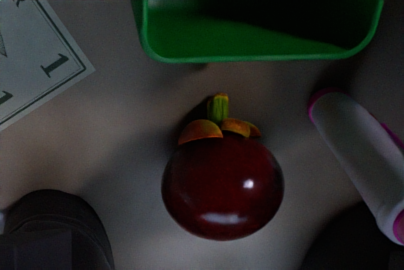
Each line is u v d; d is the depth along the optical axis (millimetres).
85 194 340
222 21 260
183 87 300
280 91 298
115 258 365
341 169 321
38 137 321
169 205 288
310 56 224
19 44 292
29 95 307
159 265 366
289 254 355
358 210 328
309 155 317
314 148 315
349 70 290
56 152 325
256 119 307
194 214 276
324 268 327
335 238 329
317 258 337
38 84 303
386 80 292
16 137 322
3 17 285
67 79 301
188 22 262
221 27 254
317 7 261
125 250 361
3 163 331
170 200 286
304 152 316
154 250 359
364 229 315
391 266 87
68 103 309
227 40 240
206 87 299
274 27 250
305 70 291
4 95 308
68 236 100
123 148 321
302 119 306
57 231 97
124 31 286
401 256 84
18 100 309
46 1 279
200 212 274
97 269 298
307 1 267
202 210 273
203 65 293
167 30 254
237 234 279
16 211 336
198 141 285
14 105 311
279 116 306
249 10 270
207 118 296
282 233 347
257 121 308
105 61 295
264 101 302
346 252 316
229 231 276
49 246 92
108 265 319
